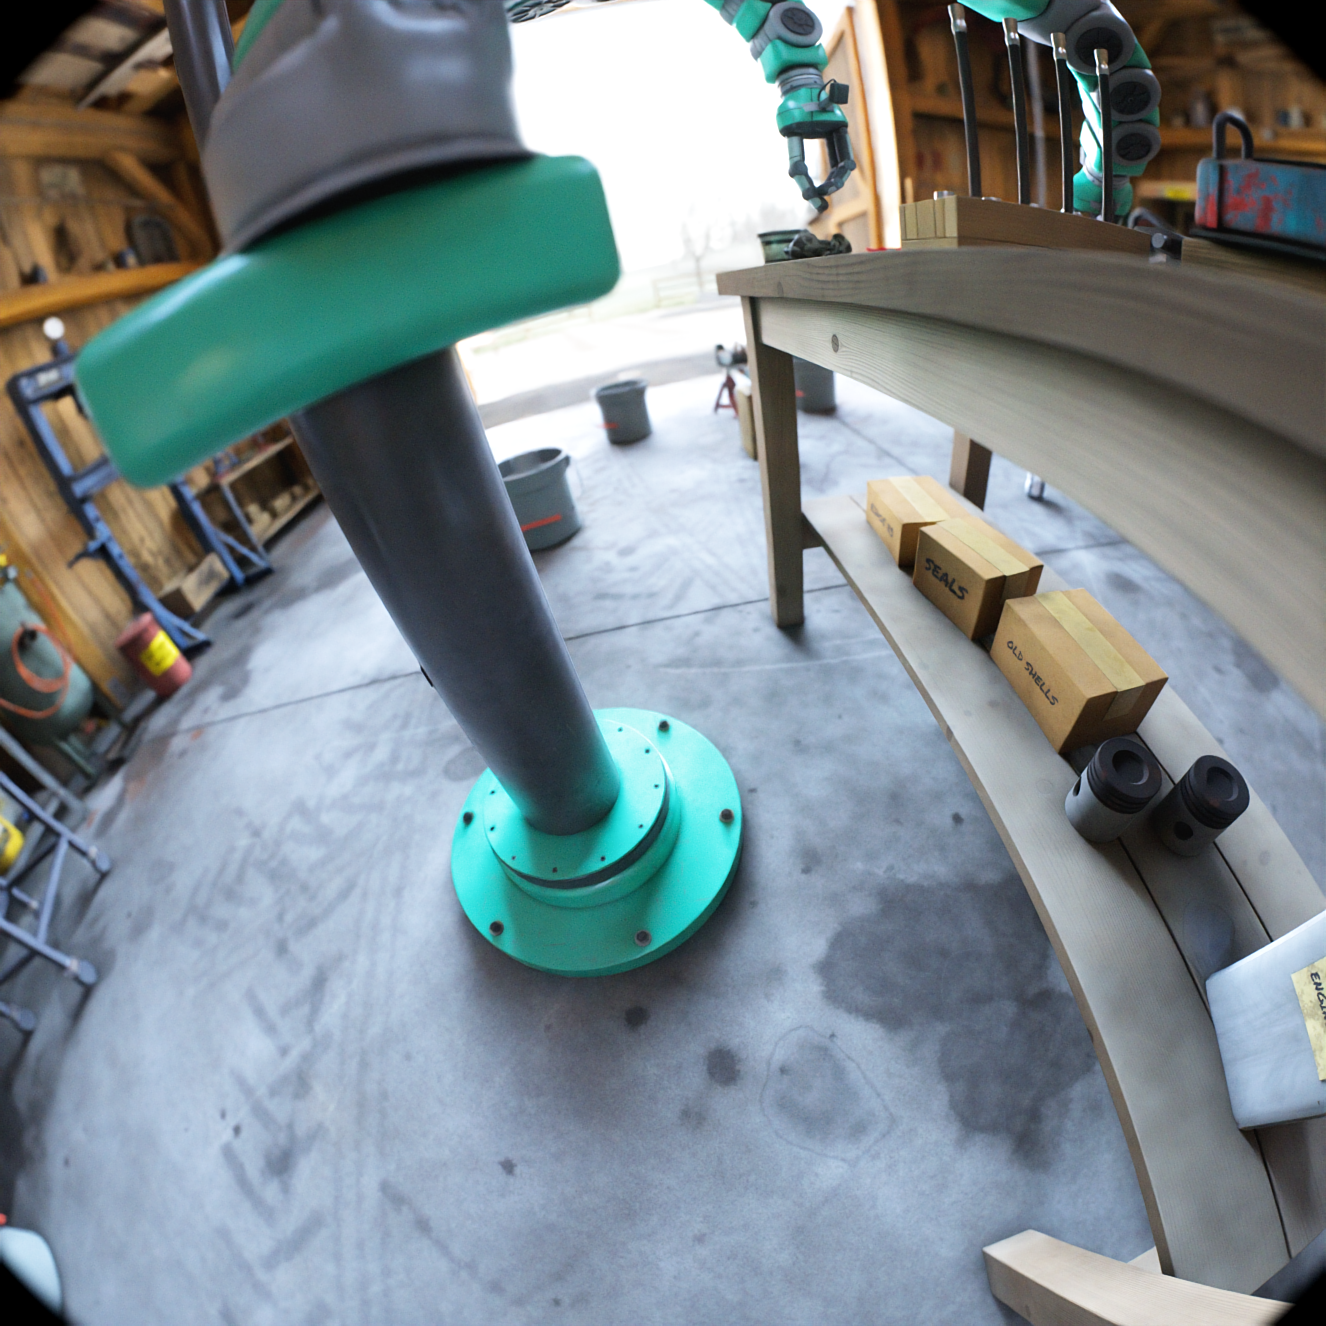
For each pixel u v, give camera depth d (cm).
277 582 228.0
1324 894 41.1
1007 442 26.9
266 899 86.0
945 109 195.0
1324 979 14.3
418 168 12.5
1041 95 169.3
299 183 10.6
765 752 95.9
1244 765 64.8
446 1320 30.4
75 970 63.3
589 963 67.1
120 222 130.1
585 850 71.3
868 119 226.9
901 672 104.2
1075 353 18.4
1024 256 15.5
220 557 223.3
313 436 32.5
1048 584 73.2
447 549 41.9
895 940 65.3
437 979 71.4
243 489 286.4
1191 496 14.5
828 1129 48.0
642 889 74.9
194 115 13.9
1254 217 9.6
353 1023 65.7
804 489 178.8
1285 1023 16.5
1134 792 36.1
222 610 223.6
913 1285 29.8
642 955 67.1
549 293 18.4
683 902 72.2
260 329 13.5
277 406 15.9
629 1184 46.2
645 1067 58.4
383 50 8.1
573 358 676.6
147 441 13.2
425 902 82.8
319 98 8.5
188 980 71.0
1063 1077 43.6
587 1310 32.9
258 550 251.3
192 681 169.8
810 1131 48.3
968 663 64.1
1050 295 15.2
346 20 6.5
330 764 114.6
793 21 27.5
